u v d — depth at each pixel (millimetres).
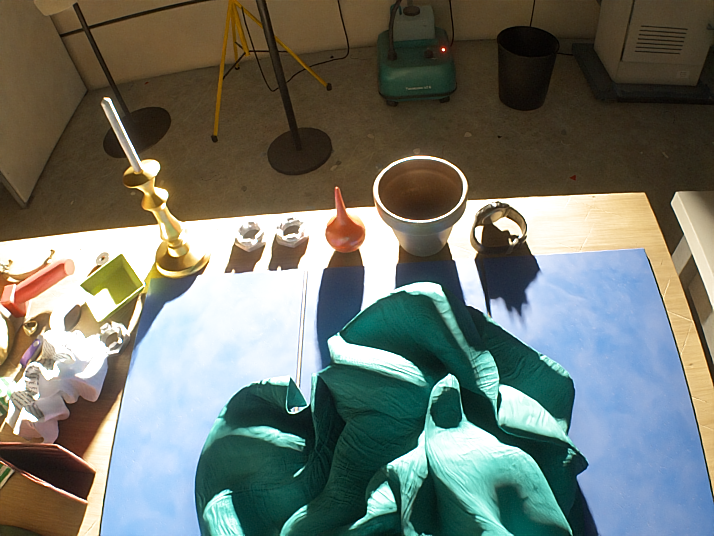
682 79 2085
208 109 2443
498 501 410
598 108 2159
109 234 772
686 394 522
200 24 2457
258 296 667
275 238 727
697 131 2026
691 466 473
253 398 538
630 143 2013
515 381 551
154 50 2566
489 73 2370
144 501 520
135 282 700
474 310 581
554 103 2200
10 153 2058
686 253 732
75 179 2275
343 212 647
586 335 583
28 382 569
